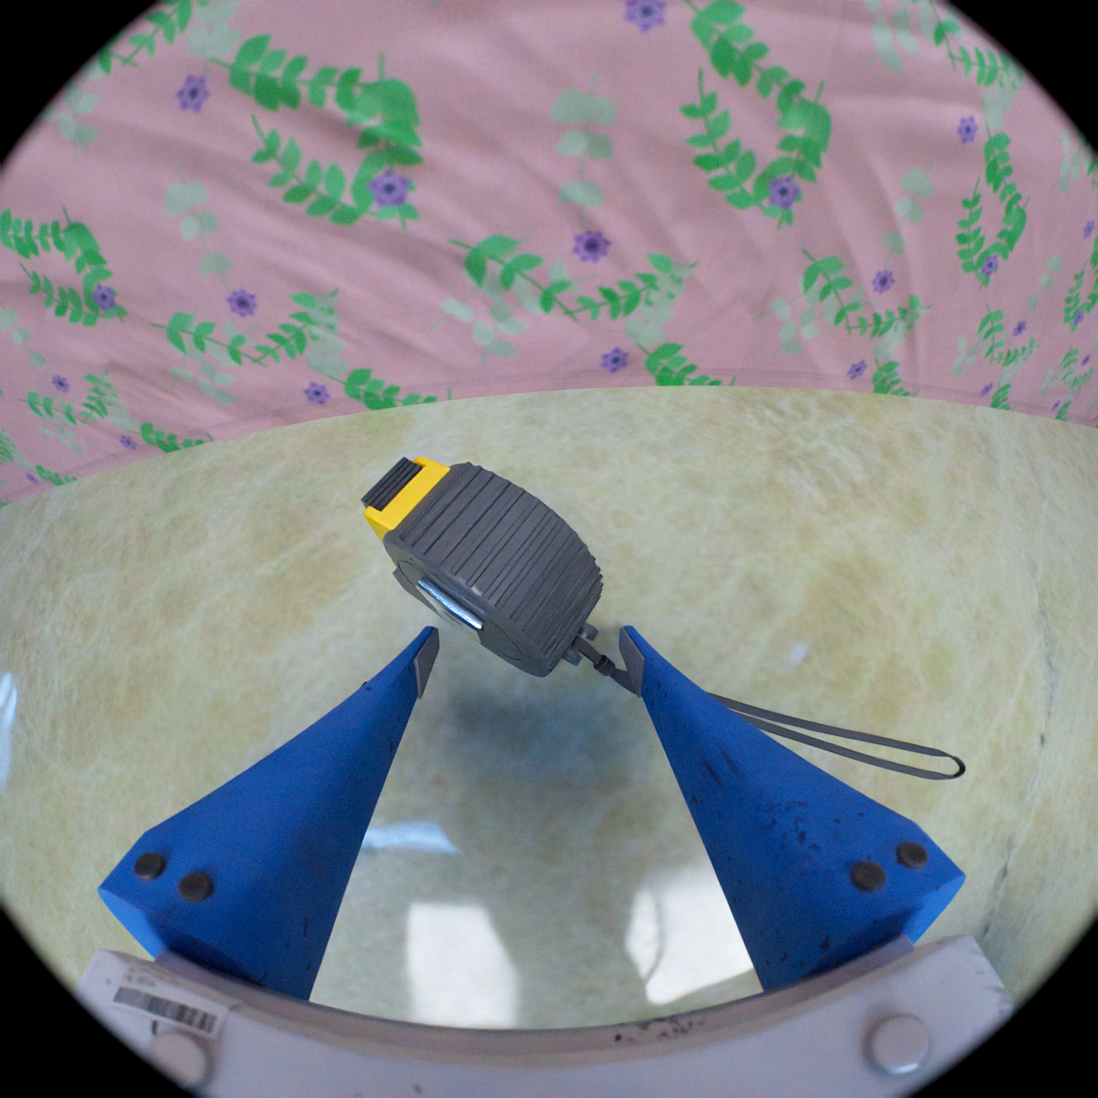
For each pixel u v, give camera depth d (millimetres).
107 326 122
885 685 132
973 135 74
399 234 133
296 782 50
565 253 149
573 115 101
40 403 137
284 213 114
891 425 206
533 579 99
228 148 84
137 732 119
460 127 101
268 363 171
